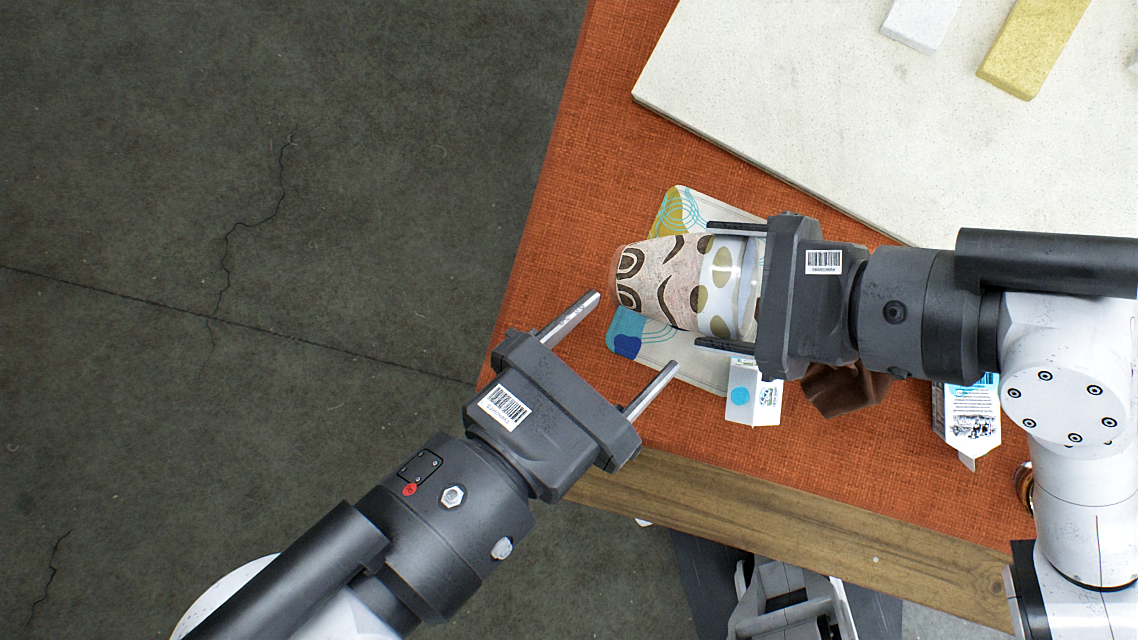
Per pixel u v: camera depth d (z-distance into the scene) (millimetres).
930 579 896
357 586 405
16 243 1748
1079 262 402
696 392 869
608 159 878
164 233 1749
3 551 1724
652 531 1727
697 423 867
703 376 868
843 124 843
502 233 1751
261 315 1743
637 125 880
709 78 845
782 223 515
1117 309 424
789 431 867
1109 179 841
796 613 1165
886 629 1554
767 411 777
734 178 878
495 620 1719
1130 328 424
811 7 848
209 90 1761
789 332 502
